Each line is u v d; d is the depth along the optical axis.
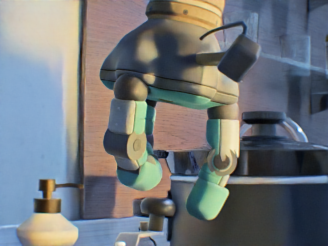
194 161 0.676
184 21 0.459
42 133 1.053
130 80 0.436
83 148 1.093
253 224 0.644
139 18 1.209
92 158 1.105
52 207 0.644
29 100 1.034
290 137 1.627
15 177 1.006
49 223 0.633
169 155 0.715
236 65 0.391
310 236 0.645
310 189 0.648
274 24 1.591
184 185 0.701
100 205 1.114
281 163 0.638
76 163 1.107
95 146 1.111
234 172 0.651
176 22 0.459
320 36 1.789
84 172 1.090
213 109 0.472
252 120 0.744
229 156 0.467
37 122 1.045
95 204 1.105
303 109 1.687
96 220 1.104
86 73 1.102
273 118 0.736
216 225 0.661
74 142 1.106
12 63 1.010
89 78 1.107
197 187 0.472
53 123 1.072
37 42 1.051
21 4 1.026
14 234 0.968
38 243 0.624
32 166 1.034
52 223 0.634
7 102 1.000
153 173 0.463
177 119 1.283
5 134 0.995
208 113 0.477
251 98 1.493
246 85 1.479
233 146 0.470
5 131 0.995
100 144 1.121
